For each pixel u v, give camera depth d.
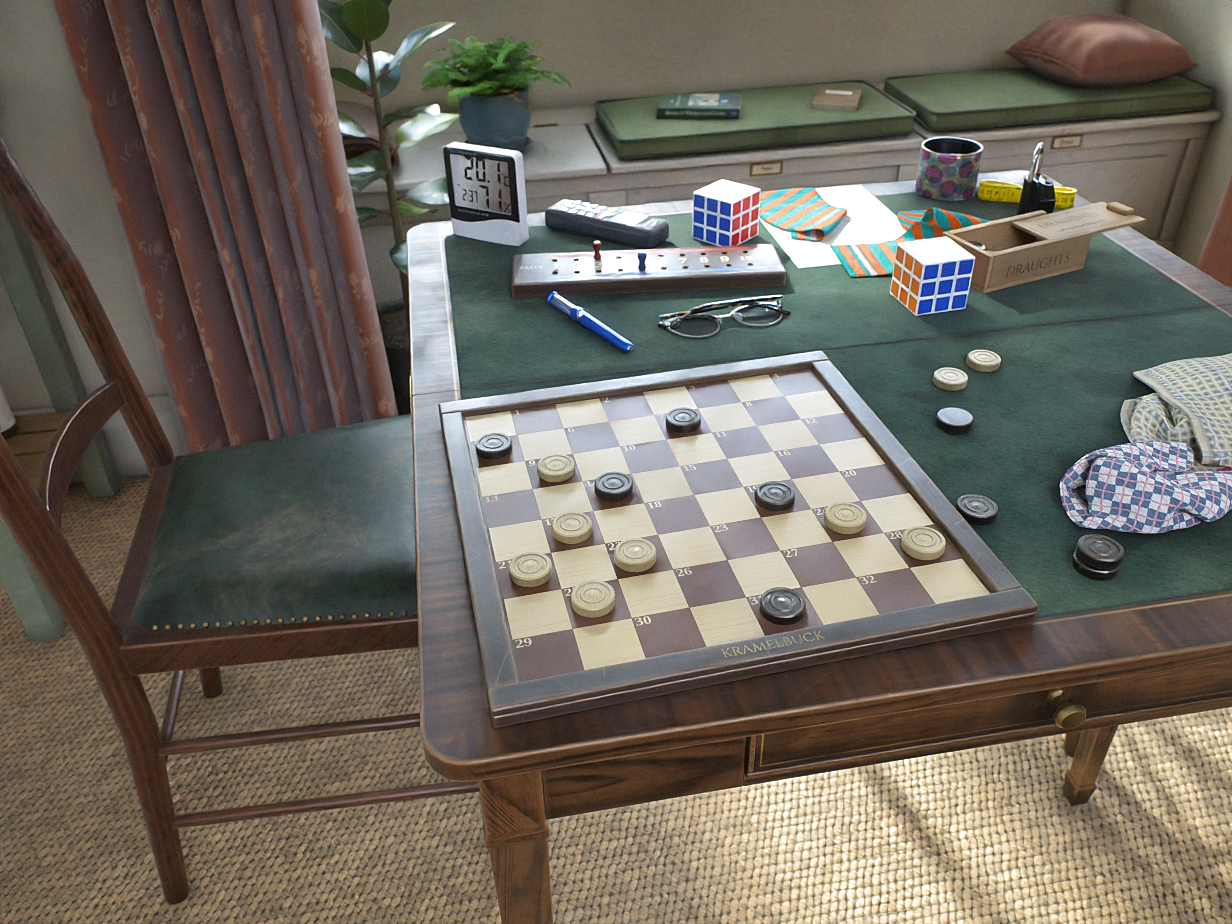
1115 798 1.412
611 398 0.905
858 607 0.678
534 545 0.738
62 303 1.898
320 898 1.311
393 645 1.118
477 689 0.639
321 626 1.096
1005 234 1.155
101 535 1.940
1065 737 1.467
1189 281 1.100
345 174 1.776
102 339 1.241
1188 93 2.482
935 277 1.028
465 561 0.719
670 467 0.815
